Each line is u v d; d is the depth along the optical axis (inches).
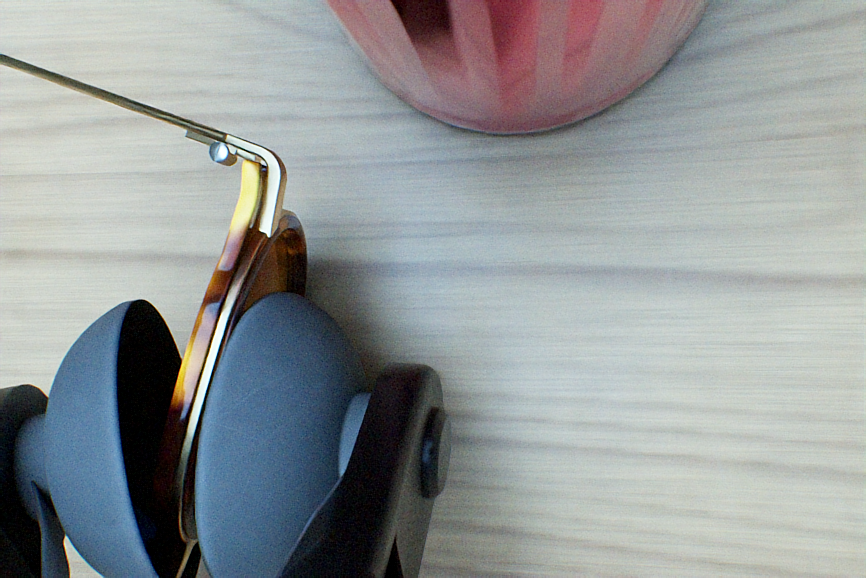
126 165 5.68
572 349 5.20
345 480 3.35
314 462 3.64
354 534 3.14
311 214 5.47
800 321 4.98
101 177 5.71
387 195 5.38
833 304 4.95
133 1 5.65
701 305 5.07
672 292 5.10
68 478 3.50
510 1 2.75
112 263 5.70
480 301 5.29
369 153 5.40
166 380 4.84
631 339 5.14
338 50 5.43
